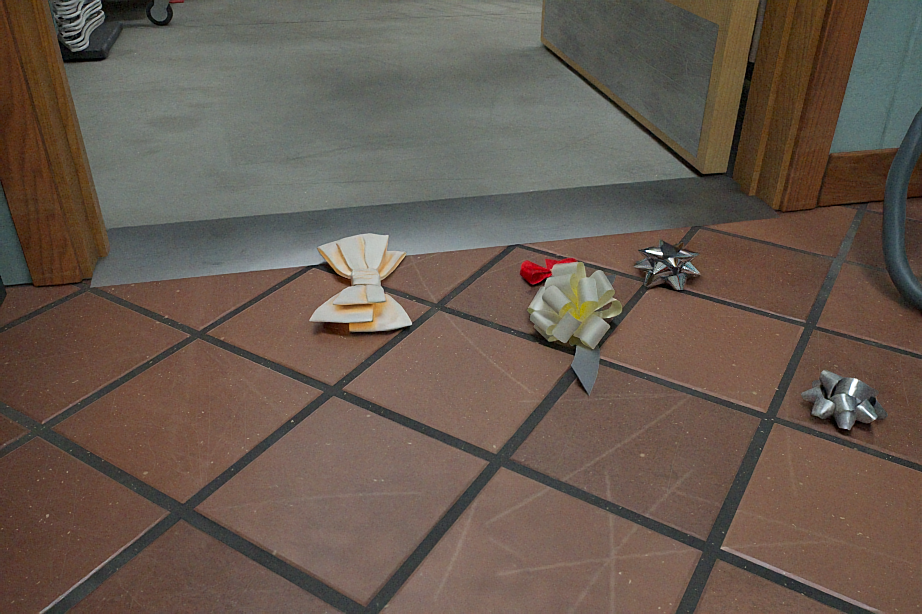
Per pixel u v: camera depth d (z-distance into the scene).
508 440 0.767
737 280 1.042
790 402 0.820
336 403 0.811
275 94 1.749
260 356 0.885
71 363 0.868
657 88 1.467
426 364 0.872
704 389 0.837
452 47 2.142
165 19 2.331
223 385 0.836
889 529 0.671
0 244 0.985
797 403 0.818
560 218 1.190
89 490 0.702
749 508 0.691
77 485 0.707
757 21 1.204
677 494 0.704
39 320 0.943
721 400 0.824
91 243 1.042
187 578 0.621
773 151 1.211
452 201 1.245
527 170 1.371
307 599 0.605
